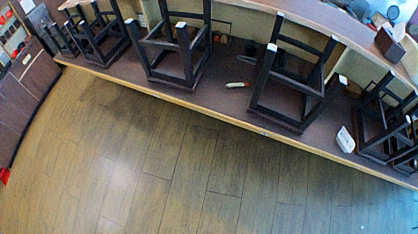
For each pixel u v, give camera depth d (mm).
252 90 898
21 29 1237
